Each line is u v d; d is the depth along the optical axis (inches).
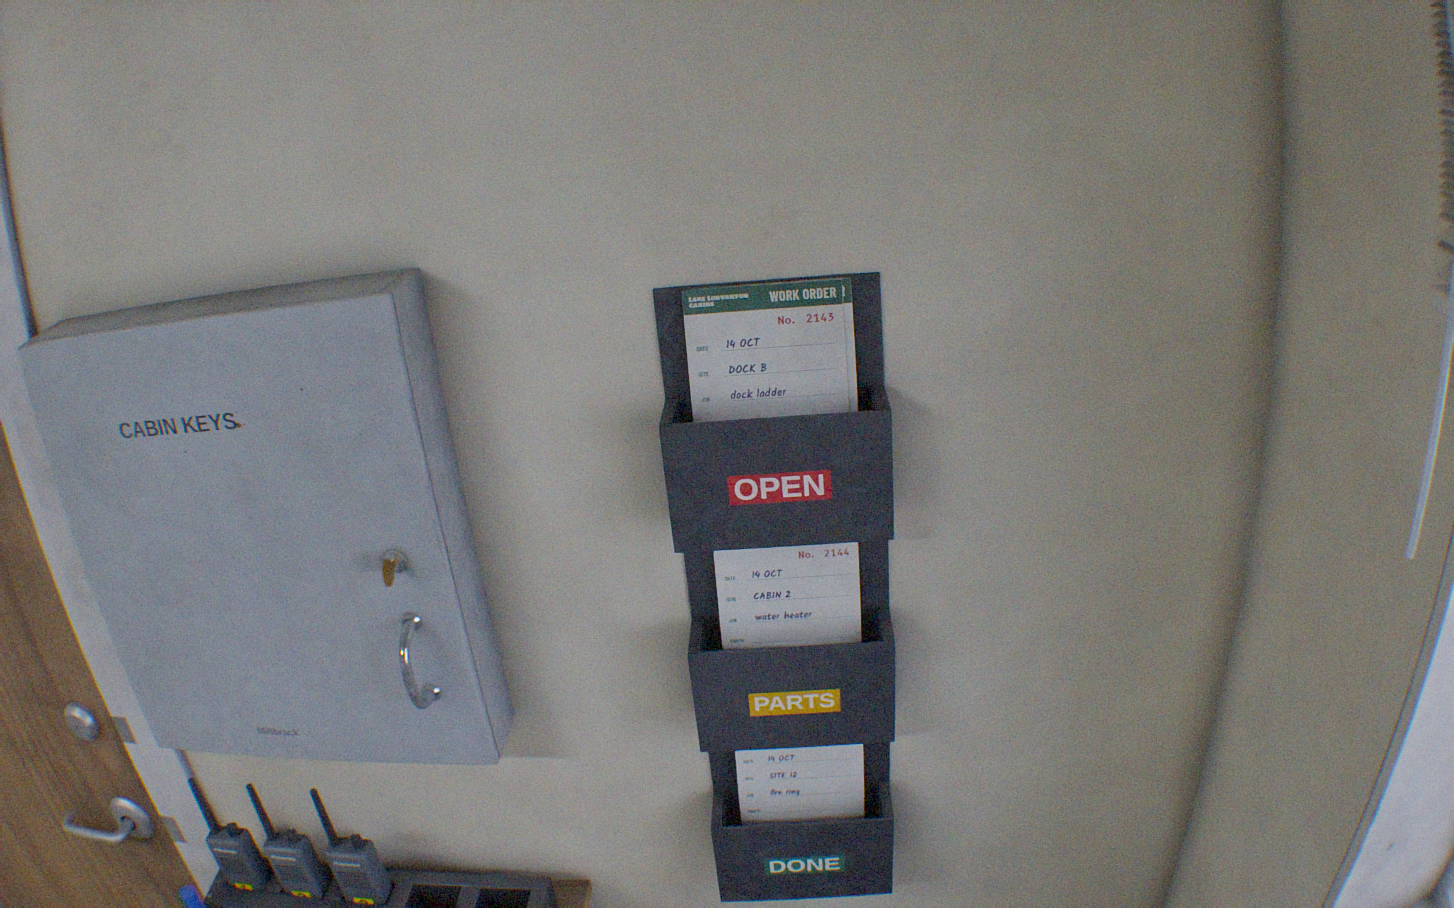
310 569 37.41
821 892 44.03
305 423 34.95
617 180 34.50
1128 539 38.99
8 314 36.80
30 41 32.57
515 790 45.76
